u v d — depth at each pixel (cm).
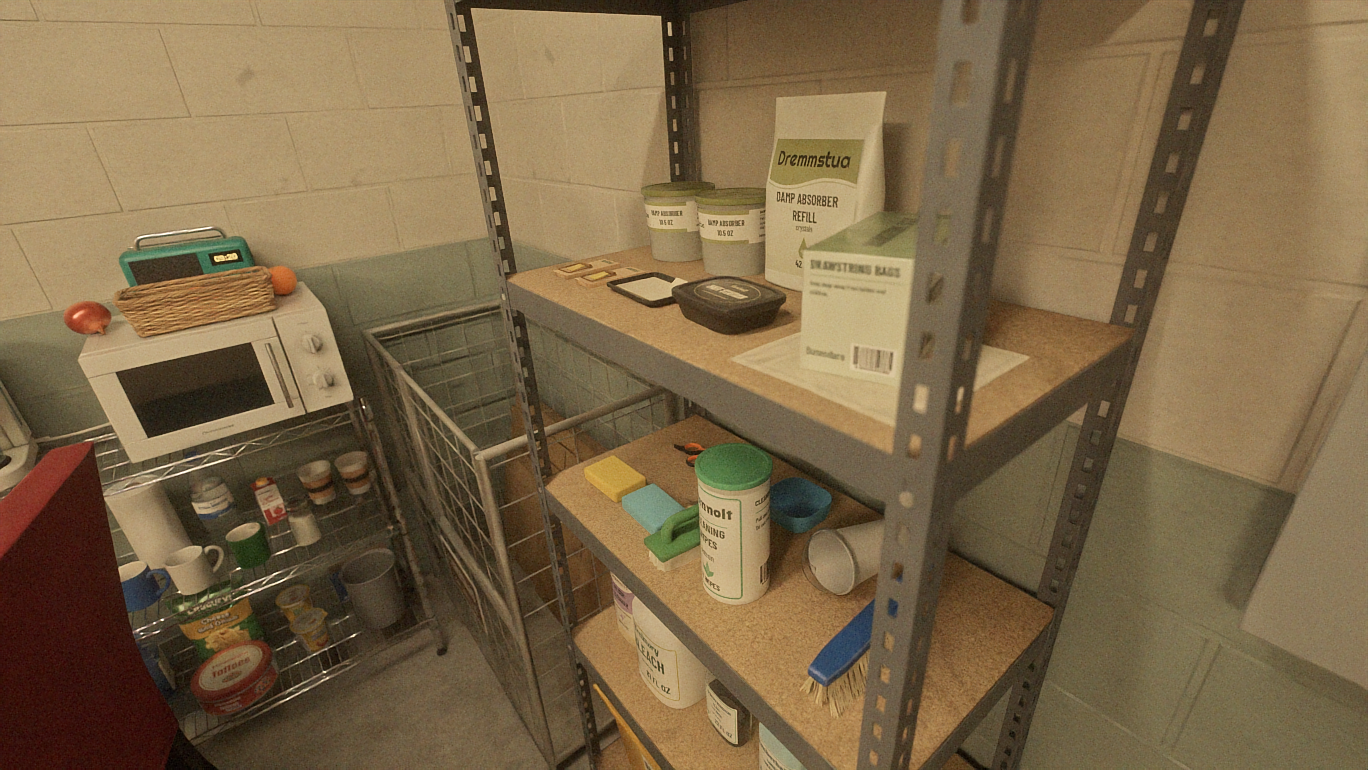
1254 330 57.7
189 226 156.5
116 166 144.7
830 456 49.1
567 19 133.1
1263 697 66.5
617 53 122.7
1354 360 53.0
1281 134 52.4
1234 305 58.3
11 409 137.2
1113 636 77.8
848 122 70.3
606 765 148.9
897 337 51.5
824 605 83.0
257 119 158.2
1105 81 61.0
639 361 69.3
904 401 41.4
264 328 141.1
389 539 217.0
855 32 80.7
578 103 139.9
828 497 99.0
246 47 152.6
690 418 134.1
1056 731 89.0
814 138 73.7
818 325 55.3
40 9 130.3
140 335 132.4
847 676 72.2
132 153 145.7
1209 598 67.8
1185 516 67.2
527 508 211.3
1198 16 52.7
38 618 94.2
